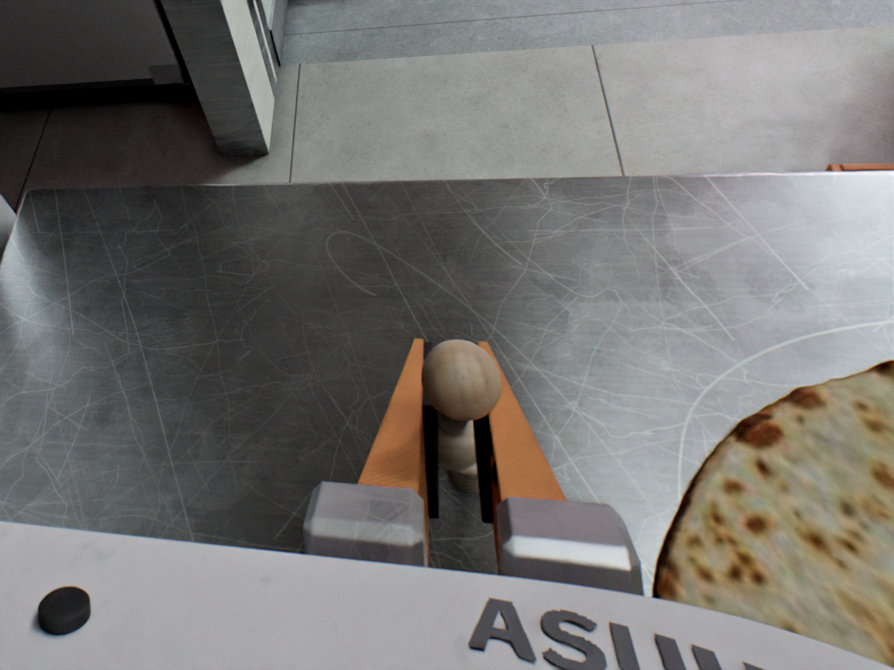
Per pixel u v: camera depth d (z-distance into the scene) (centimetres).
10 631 9.1
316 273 46.2
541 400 38.8
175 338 45.7
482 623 8.7
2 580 10.0
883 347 37.0
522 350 40.6
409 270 44.9
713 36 159.3
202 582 9.7
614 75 158.9
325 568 9.9
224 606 9.3
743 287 40.0
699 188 44.0
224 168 167.1
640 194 44.6
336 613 9.1
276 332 44.4
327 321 44.1
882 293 38.5
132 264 49.7
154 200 52.6
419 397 15.3
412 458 13.1
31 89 176.7
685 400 37.3
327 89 174.7
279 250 47.8
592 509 10.7
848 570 32.1
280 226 48.9
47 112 191.8
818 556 32.4
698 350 38.6
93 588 9.8
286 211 49.5
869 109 141.1
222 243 49.1
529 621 8.8
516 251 44.2
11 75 174.1
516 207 45.9
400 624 8.8
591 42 165.7
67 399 44.9
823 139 139.3
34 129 189.0
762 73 150.9
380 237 46.7
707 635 8.6
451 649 8.5
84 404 44.4
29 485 42.2
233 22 144.4
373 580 9.6
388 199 48.3
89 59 166.4
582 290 41.9
